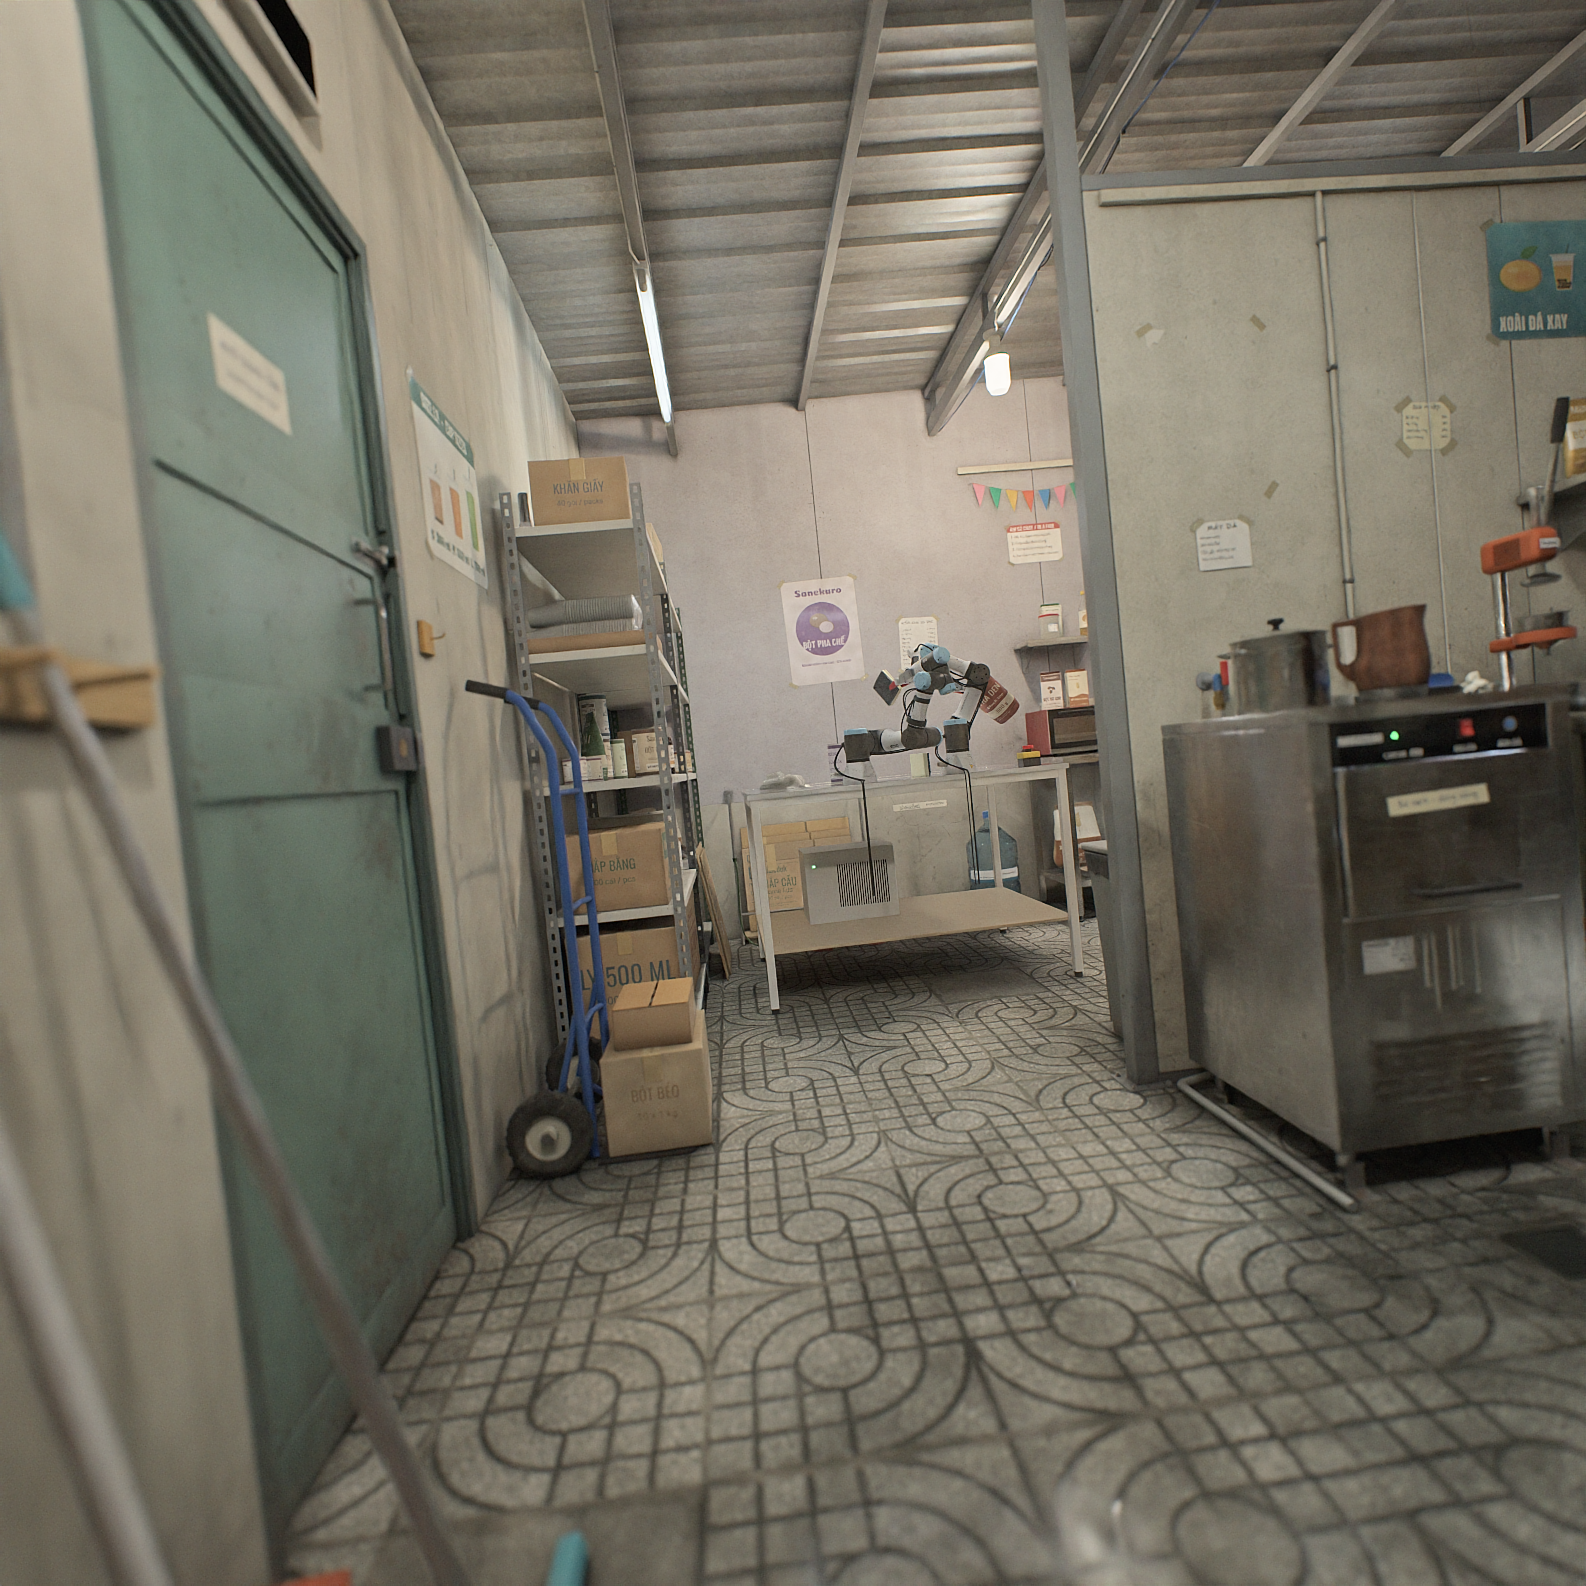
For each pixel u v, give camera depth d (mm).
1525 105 2922
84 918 850
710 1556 1039
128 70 1120
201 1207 979
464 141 2627
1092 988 3211
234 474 1264
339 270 1731
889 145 2866
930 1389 1275
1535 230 2303
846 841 4825
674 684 3679
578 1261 1713
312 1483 1214
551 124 2573
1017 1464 1127
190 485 1163
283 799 1320
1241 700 1935
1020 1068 2495
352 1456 1257
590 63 2400
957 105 2727
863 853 3791
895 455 4836
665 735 2700
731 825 4611
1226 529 2258
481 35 2271
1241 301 2249
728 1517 1091
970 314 3941
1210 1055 2091
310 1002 1338
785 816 4840
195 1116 985
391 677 1645
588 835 2729
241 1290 1039
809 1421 1237
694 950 3404
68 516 884
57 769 835
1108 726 2250
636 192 2853
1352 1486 1047
